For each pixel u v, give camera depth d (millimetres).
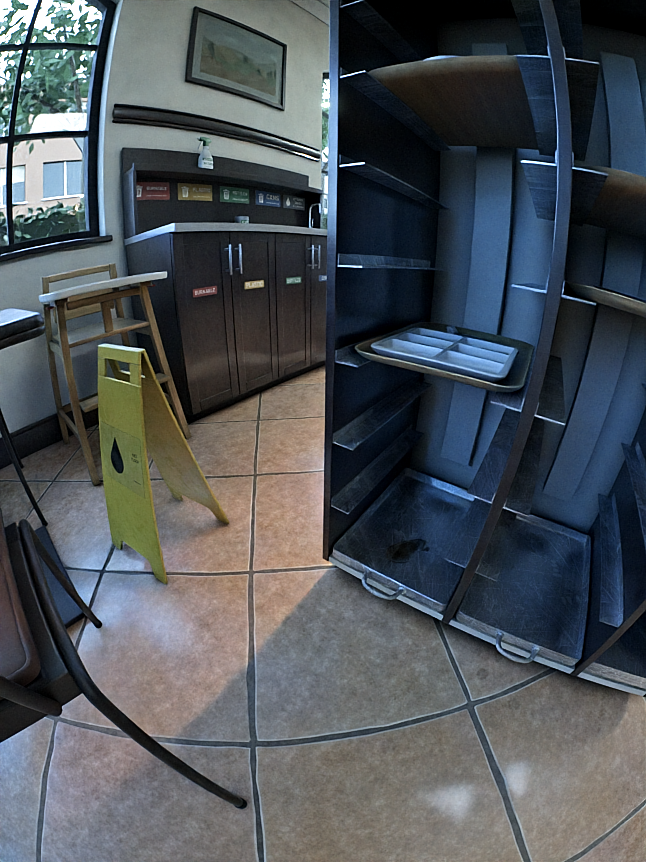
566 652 503
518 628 581
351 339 596
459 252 781
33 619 265
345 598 787
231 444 1435
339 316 545
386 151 504
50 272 1156
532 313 728
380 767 420
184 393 1491
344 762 433
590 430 691
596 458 736
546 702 479
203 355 1472
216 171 1502
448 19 444
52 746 344
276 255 1625
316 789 384
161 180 1394
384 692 565
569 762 338
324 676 602
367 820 325
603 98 364
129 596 740
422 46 471
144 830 254
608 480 727
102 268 1223
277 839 289
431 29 471
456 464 1027
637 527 481
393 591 706
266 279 1632
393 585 701
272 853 262
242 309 1572
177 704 514
